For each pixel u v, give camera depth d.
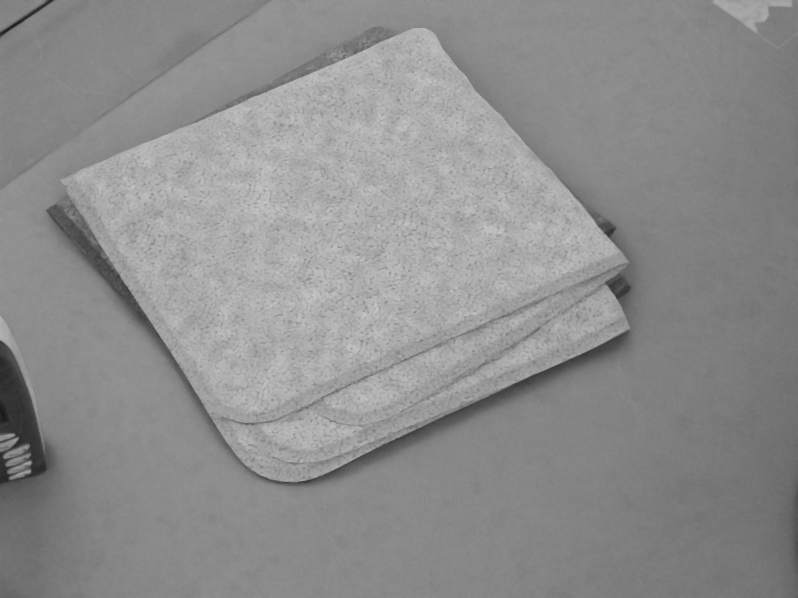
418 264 0.579
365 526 0.554
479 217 0.588
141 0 1.614
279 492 0.559
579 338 0.577
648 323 0.588
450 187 0.593
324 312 0.570
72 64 1.580
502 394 0.575
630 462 0.565
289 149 0.599
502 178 0.595
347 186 0.593
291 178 0.594
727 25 0.646
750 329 0.588
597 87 0.632
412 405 0.562
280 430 0.559
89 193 0.586
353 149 0.600
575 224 0.586
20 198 0.607
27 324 0.585
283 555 0.549
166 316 0.575
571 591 0.545
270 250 0.581
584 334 0.578
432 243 0.583
